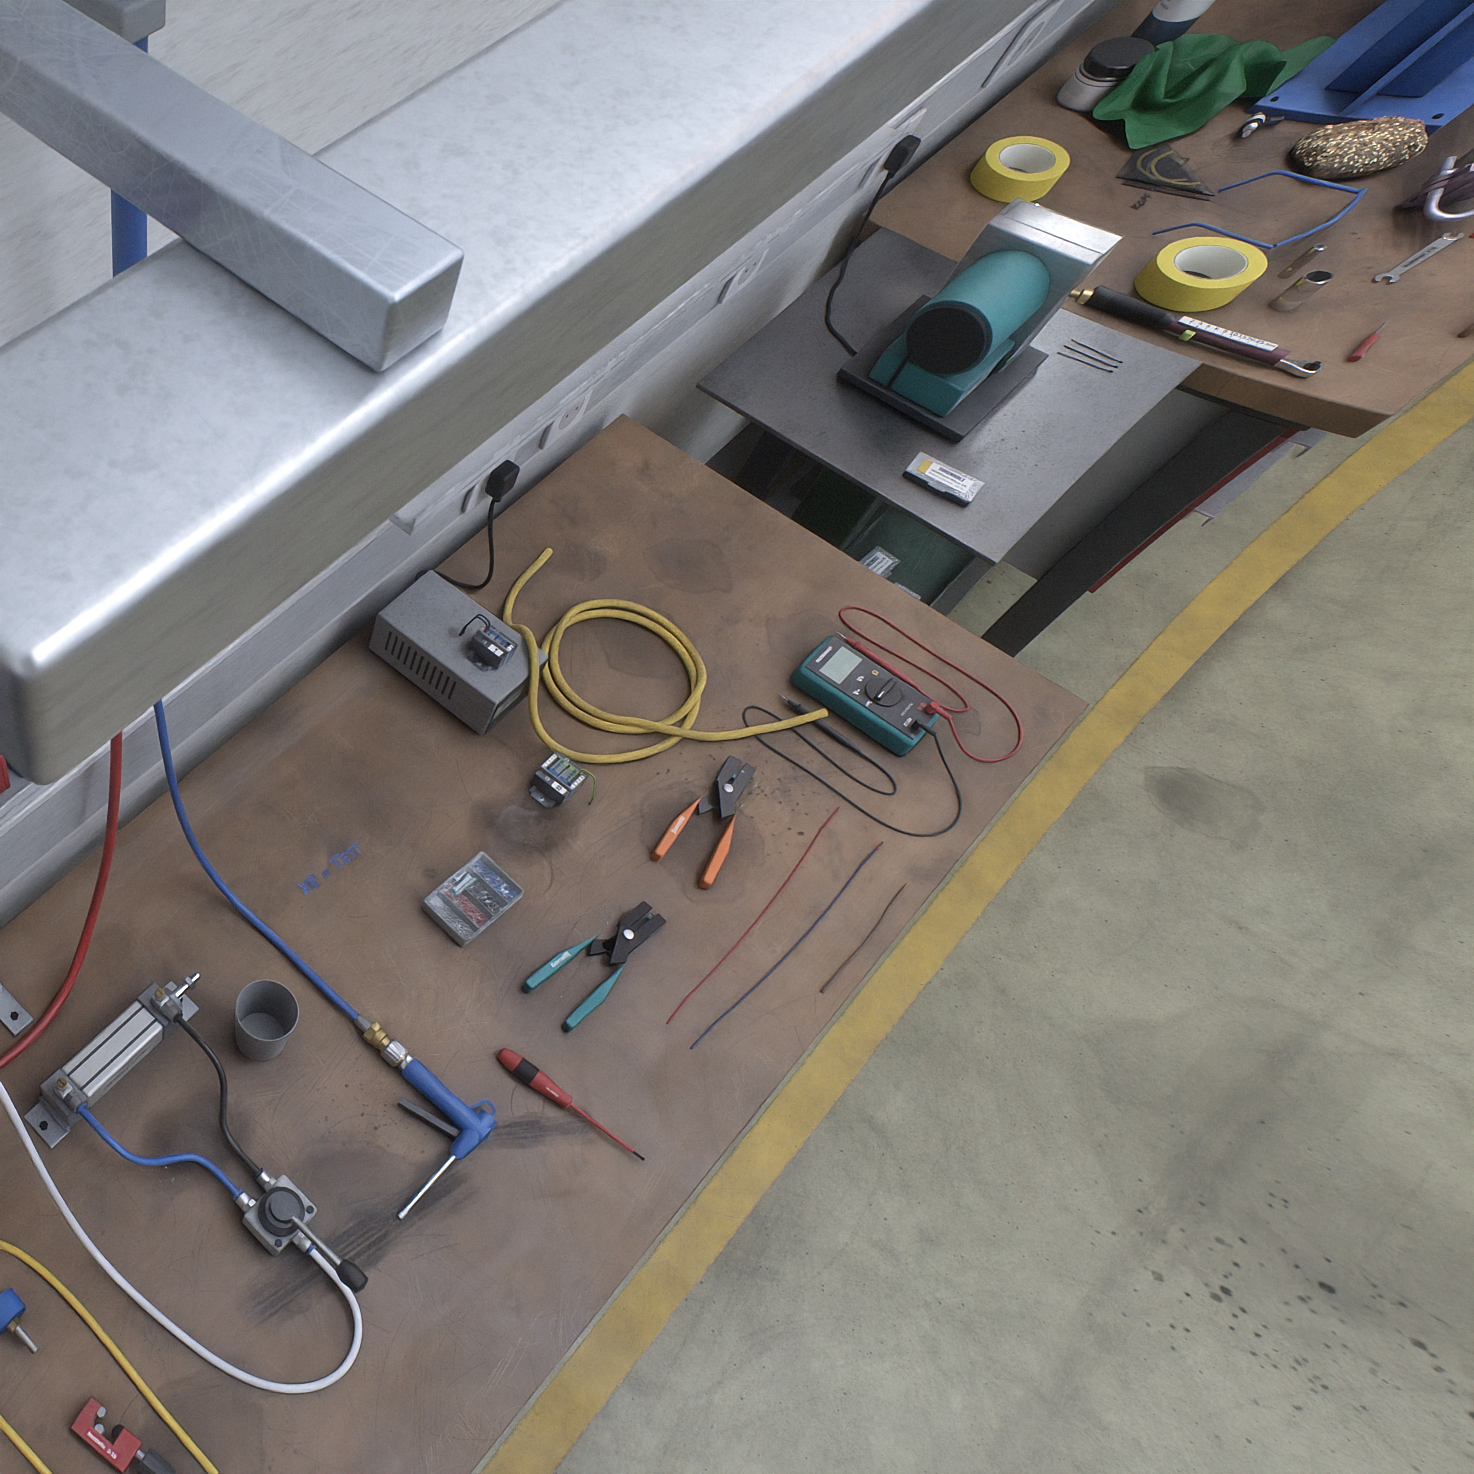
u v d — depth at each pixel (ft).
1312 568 9.738
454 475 3.777
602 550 5.942
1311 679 9.225
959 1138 7.486
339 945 4.883
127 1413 4.042
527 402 1.071
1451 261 6.853
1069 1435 6.750
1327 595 9.607
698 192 1.039
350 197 0.888
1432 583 9.645
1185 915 8.265
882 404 6.236
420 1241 4.326
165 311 0.922
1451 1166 7.563
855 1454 6.642
